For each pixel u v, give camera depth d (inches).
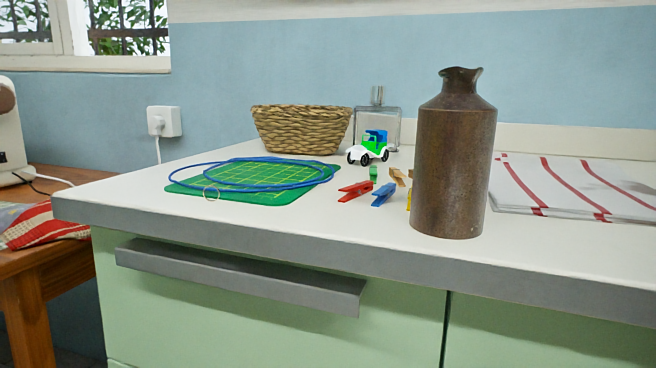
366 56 35.38
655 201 18.57
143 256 17.89
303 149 29.04
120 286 20.83
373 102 31.12
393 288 15.51
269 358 18.48
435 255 13.21
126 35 55.62
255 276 16.04
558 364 14.01
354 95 36.55
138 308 20.74
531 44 30.91
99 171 48.45
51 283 29.68
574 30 29.79
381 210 17.23
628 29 28.70
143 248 18.36
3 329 65.08
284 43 37.70
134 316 20.99
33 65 57.43
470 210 13.90
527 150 32.14
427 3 32.74
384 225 15.44
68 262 30.83
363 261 14.11
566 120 31.28
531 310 13.90
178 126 43.38
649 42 28.47
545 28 30.37
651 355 12.94
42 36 60.92
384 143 27.28
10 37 63.23
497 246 13.66
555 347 13.91
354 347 16.75
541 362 14.20
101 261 20.88
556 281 12.05
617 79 29.58
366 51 35.28
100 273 21.12
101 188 19.80
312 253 14.75
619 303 11.61
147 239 19.39
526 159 26.42
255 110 28.71
